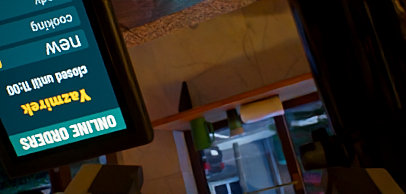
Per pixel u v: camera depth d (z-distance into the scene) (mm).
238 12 2606
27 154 431
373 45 488
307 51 556
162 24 878
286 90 2307
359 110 494
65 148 431
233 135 2417
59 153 433
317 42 530
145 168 2673
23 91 408
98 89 411
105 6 388
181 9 831
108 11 390
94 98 414
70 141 428
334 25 509
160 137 2667
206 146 2419
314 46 536
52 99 412
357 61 494
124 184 99
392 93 478
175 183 2600
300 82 2188
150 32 903
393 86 478
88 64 403
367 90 488
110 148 435
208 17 901
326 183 106
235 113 2452
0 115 415
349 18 500
